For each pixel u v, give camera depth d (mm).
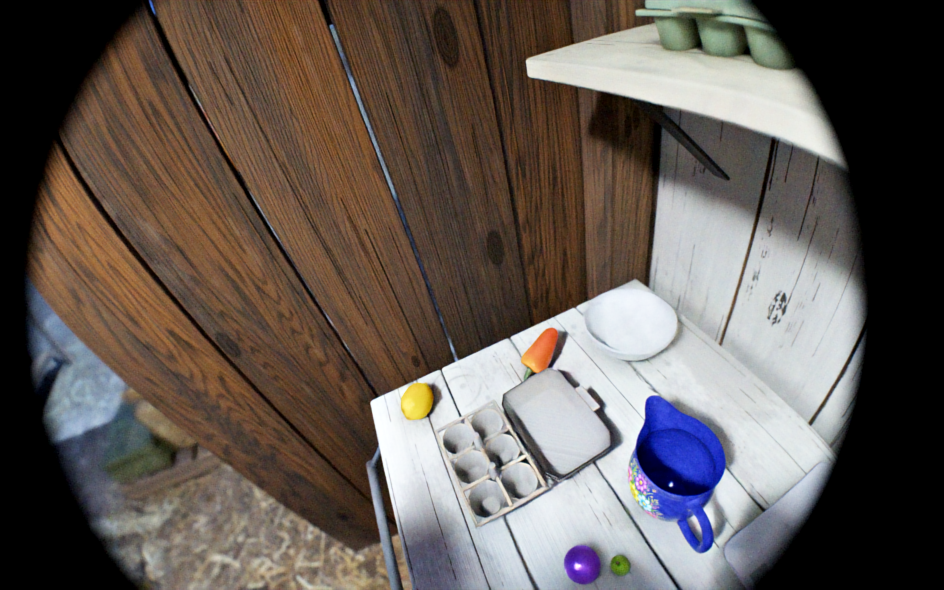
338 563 1265
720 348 575
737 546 359
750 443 455
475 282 742
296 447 846
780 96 179
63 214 436
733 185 470
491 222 676
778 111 176
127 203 465
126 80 387
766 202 430
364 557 1262
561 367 638
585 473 497
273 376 711
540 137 613
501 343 714
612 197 613
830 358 404
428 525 501
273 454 835
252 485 1602
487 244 700
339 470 950
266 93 456
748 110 194
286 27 421
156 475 1613
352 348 735
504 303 800
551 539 447
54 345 2833
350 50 459
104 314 534
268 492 910
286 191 533
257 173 506
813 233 379
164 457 1622
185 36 387
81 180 429
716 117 219
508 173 643
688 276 632
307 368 727
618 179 591
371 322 715
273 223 553
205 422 720
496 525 478
